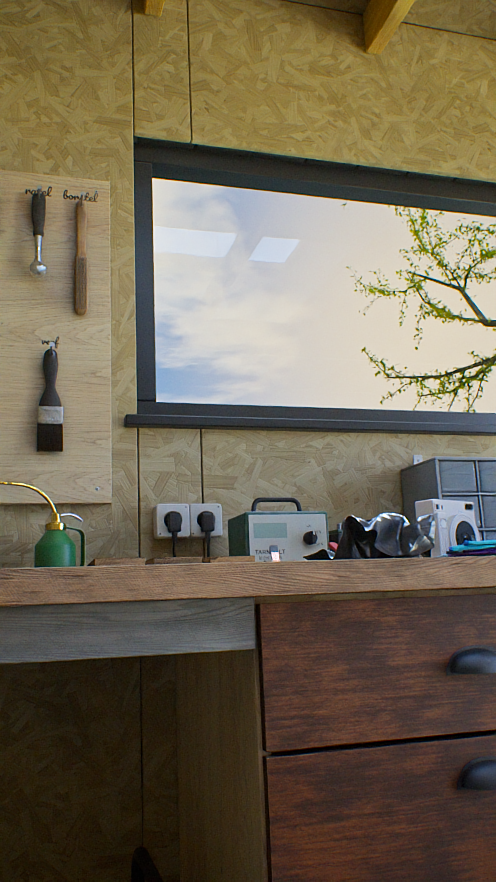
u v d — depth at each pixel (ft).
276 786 3.189
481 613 3.616
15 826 4.627
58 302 5.315
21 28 5.767
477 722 3.494
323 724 3.298
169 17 6.145
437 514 4.481
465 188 6.763
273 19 6.423
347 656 3.392
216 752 3.960
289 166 6.310
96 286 5.416
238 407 5.734
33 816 4.665
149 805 4.857
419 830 3.314
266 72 6.289
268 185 6.363
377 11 6.392
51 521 4.765
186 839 4.633
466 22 6.831
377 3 6.395
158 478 5.321
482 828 3.394
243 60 6.253
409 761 3.367
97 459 5.157
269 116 6.206
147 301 5.715
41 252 5.271
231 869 3.642
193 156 6.083
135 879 4.316
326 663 3.359
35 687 4.821
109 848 4.742
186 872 4.617
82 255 5.374
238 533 4.759
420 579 3.461
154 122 5.905
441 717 3.451
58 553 4.624
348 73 6.518
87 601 3.046
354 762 3.300
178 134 5.940
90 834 4.730
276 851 3.134
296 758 3.236
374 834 3.258
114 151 5.761
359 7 6.608
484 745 3.480
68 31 5.870
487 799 3.429
